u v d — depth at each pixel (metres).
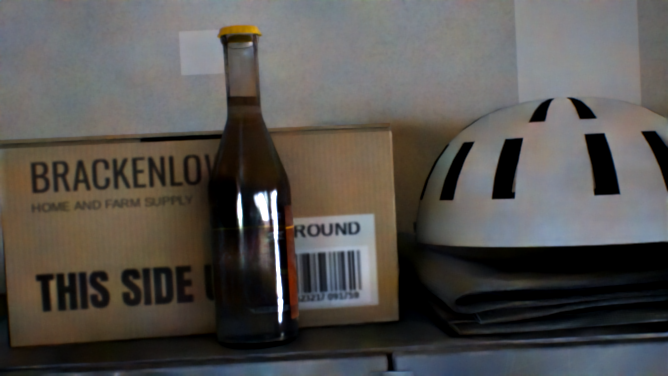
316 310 0.666
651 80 0.978
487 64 0.975
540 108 0.731
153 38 0.968
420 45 0.973
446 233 0.724
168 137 0.667
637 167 0.671
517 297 0.625
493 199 0.693
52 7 0.966
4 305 0.949
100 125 0.970
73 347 0.637
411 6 0.972
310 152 0.663
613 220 0.662
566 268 0.772
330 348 0.585
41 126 0.969
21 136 0.969
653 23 0.977
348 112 0.974
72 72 0.968
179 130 0.972
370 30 0.972
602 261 0.802
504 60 0.975
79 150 0.645
